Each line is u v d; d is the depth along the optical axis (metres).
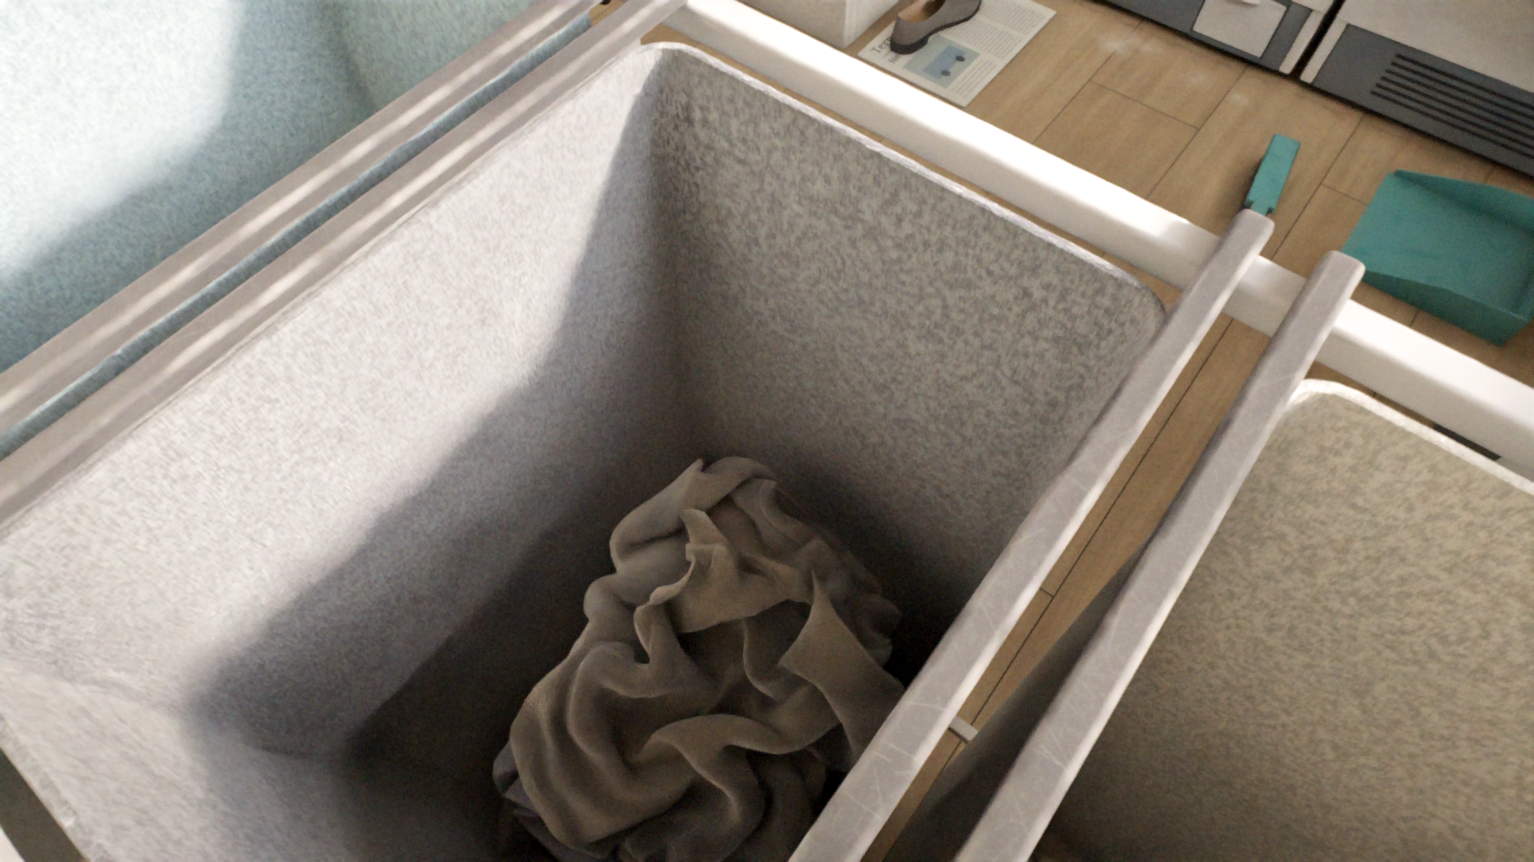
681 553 0.423
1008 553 0.222
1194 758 0.483
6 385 0.254
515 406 0.405
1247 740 0.433
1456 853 0.385
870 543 0.566
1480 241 1.243
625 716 0.357
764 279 0.425
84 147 0.442
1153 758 0.516
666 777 0.350
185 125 0.475
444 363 0.350
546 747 0.336
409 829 0.446
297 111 0.522
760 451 0.578
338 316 0.295
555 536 0.507
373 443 0.342
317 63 0.516
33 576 0.256
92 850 0.203
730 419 0.573
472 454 0.398
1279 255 1.243
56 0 0.401
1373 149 1.344
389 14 0.486
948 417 0.405
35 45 0.404
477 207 0.319
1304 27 1.347
